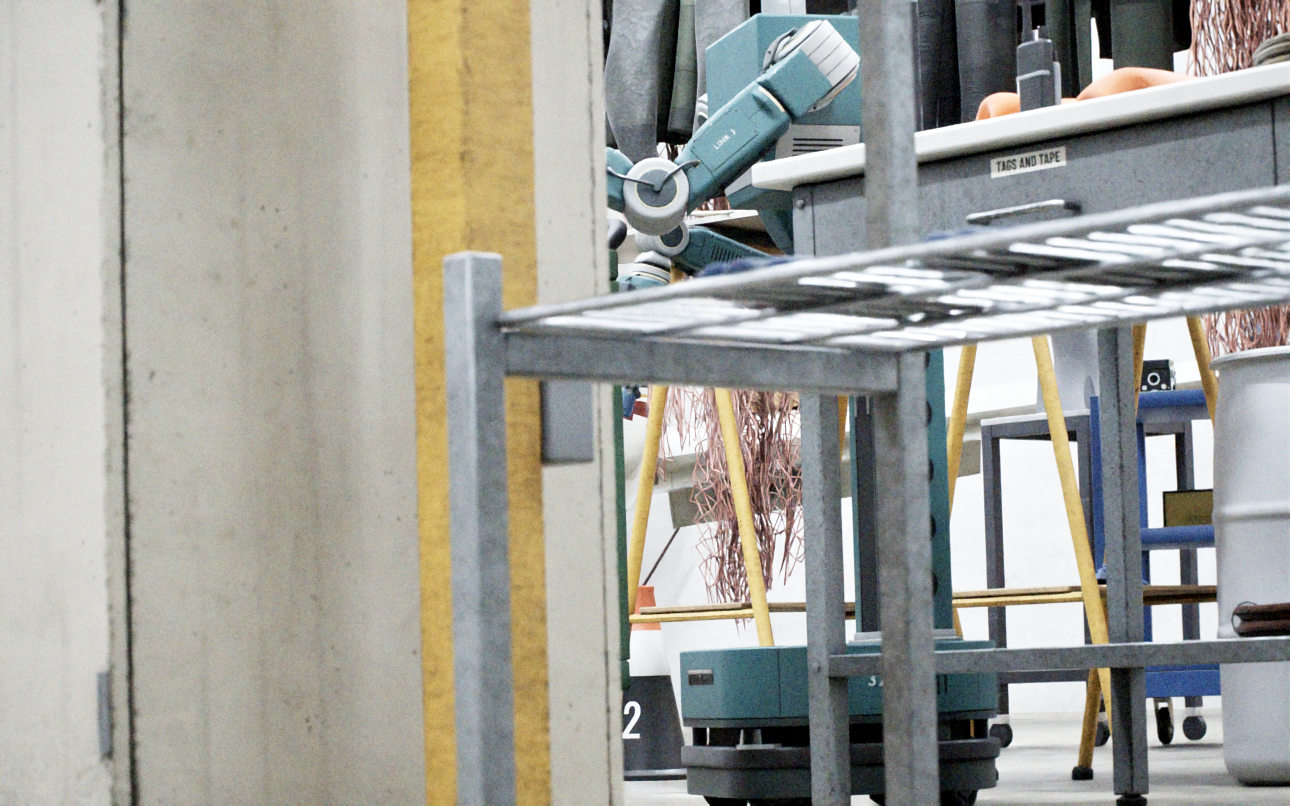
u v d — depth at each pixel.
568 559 2.733
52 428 2.505
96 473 2.456
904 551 2.481
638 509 6.291
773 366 2.405
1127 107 4.122
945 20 7.101
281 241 2.567
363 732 2.580
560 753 2.710
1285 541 5.495
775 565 17.533
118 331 2.464
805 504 4.588
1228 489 5.614
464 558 2.218
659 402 6.280
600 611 2.752
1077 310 2.308
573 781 2.717
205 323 2.514
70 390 2.488
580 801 2.720
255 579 2.525
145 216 2.486
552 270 2.748
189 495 2.491
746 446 7.202
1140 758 4.967
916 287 2.181
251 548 2.525
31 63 2.549
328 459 2.580
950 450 5.793
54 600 2.496
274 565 2.538
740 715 4.975
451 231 2.492
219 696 2.494
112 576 2.442
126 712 2.440
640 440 11.358
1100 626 5.561
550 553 2.721
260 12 2.572
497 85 2.509
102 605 2.444
